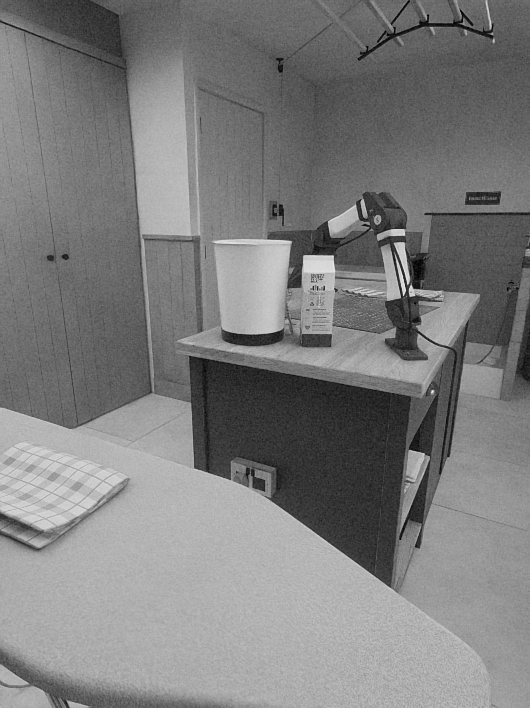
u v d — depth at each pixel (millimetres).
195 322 3059
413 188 3962
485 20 1791
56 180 2495
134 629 466
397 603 500
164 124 2788
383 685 414
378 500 1259
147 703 406
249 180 3418
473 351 4014
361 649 447
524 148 3521
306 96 4015
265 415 1368
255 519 634
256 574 537
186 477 734
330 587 520
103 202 2788
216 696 404
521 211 3633
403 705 397
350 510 1311
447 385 1982
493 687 1317
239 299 1323
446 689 411
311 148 4258
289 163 3924
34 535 591
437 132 3768
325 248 1521
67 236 2604
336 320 1702
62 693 421
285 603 498
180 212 2900
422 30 2912
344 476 1291
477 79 3551
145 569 544
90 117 2625
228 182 3186
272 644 451
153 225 3030
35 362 2545
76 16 2489
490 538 1916
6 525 609
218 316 3323
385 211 1260
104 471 706
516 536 1931
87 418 2928
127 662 433
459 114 3664
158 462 777
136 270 3108
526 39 3067
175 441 2705
